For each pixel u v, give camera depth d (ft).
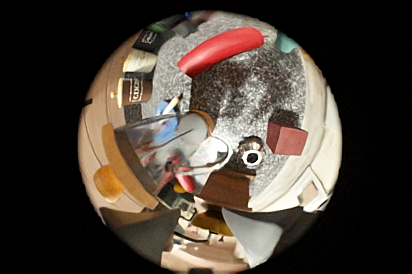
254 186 0.653
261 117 0.397
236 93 0.393
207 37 0.192
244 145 0.465
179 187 1.034
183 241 4.398
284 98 0.270
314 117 1.084
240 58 0.257
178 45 0.266
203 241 0.206
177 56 0.344
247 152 0.442
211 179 0.610
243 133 0.490
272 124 0.329
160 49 0.291
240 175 0.604
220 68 0.340
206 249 3.518
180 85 0.483
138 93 0.450
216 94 0.439
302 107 0.213
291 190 2.729
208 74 0.386
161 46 0.262
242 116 0.445
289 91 0.226
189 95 0.502
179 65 0.259
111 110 0.337
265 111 0.370
